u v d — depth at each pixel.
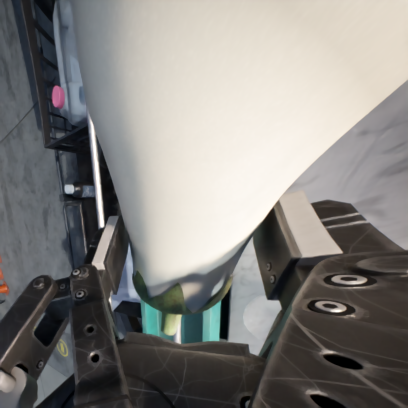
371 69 0.054
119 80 0.055
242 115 0.052
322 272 0.062
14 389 0.072
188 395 0.052
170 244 0.085
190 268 0.092
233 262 0.094
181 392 0.052
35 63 0.745
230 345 0.057
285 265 0.071
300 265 0.070
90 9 0.056
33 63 0.742
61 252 2.291
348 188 0.289
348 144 0.287
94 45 0.057
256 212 0.075
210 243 0.081
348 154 0.287
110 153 0.075
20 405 0.069
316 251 0.067
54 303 0.092
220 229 0.076
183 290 0.102
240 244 0.086
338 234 0.074
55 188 2.080
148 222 0.083
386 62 0.054
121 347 0.064
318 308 0.055
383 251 0.062
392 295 0.056
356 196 0.288
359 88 0.056
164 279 0.102
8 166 2.610
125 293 1.077
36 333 0.100
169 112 0.052
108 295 0.099
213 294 0.105
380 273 0.058
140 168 0.068
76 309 0.071
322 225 0.072
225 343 0.058
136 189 0.076
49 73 1.768
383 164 0.281
